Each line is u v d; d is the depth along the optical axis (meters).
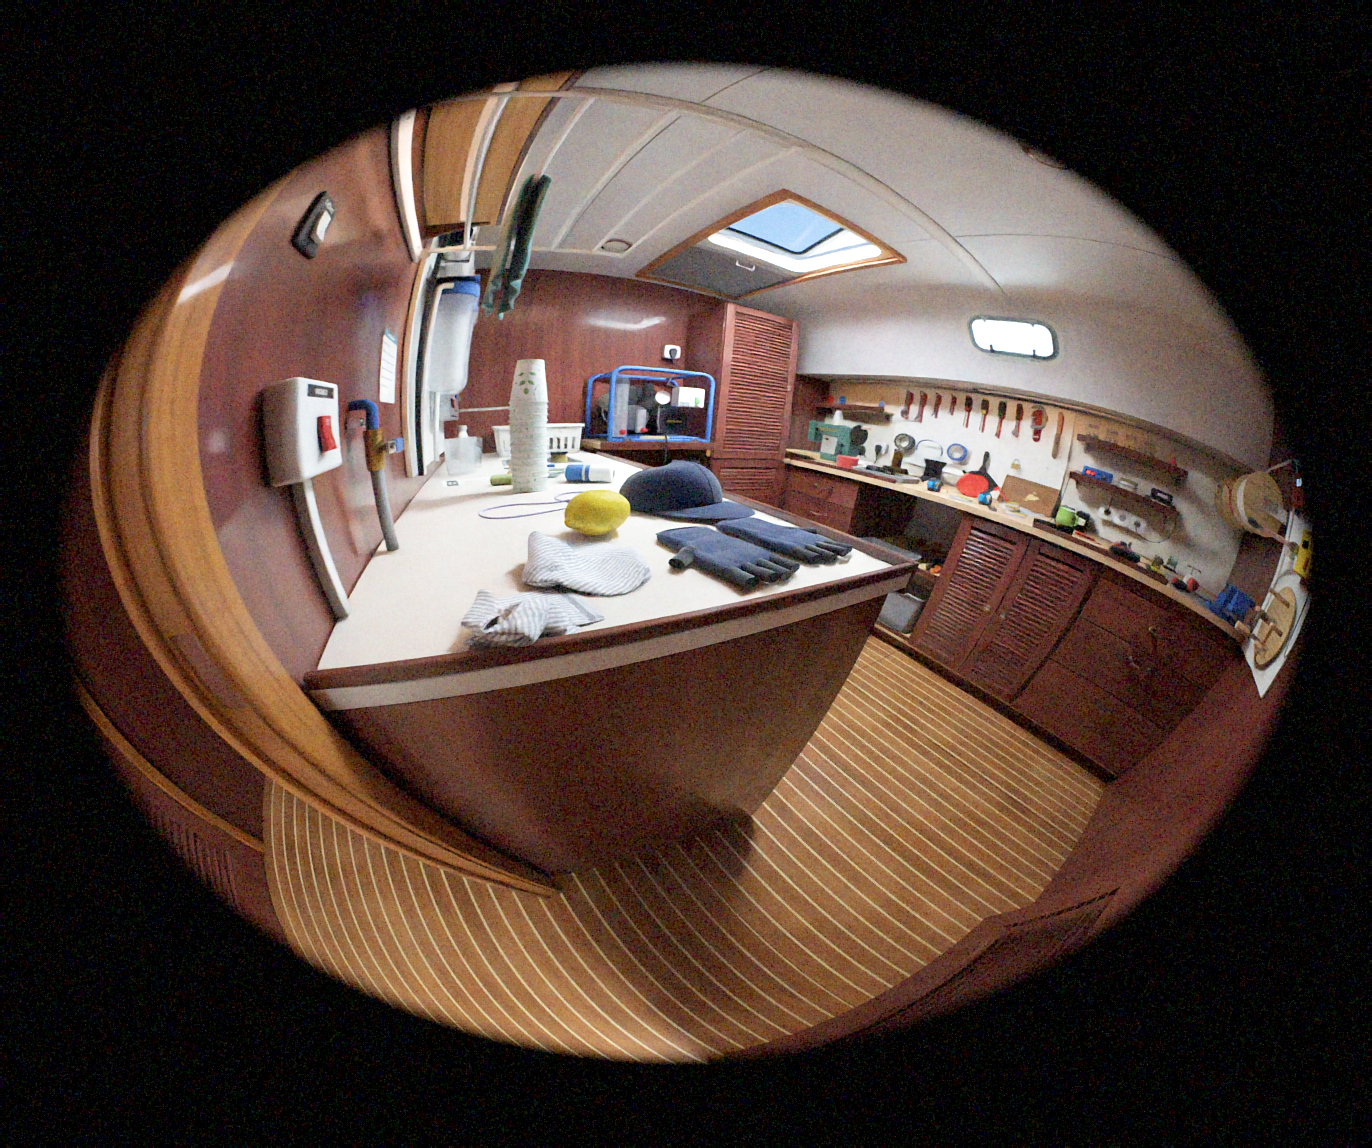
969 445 1.520
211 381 0.063
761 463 1.855
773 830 0.746
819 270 1.030
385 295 0.298
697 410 1.737
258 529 0.144
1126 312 0.311
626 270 1.239
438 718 0.224
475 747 0.254
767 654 0.360
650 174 0.433
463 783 0.269
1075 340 0.626
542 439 0.702
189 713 0.310
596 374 1.560
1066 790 0.625
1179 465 0.556
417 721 0.217
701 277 1.283
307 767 0.121
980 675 1.178
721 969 0.290
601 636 0.256
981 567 1.154
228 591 0.099
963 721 1.101
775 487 1.974
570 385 1.565
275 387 0.124
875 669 1.458
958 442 1.569
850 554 0.482
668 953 0.347
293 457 0.157
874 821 0.738
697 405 1.534
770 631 0.342
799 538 0.487
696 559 0.410
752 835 0.732
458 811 0.288
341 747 0.164
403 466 0.611
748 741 0.462
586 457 1.350
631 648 0.274
